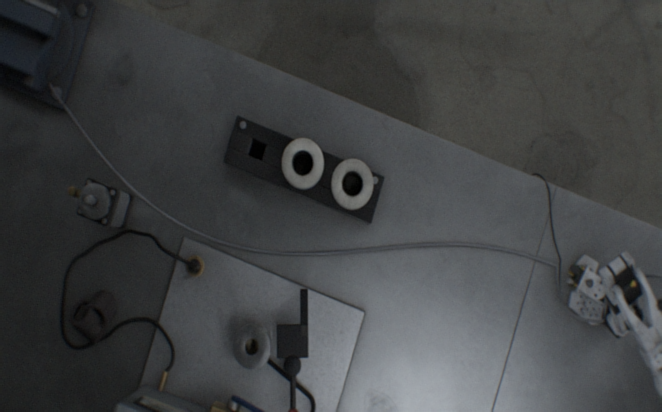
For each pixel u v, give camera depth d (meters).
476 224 2.046
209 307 2.027
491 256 2.043
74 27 2.041
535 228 2.045
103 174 2.048
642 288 1.821
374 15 2.966
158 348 2.024
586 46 2.964
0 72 2.001
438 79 2.960
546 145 2.954
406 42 2.963
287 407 2.021
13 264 2.041
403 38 2.964
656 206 2.949
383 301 2.040
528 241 2.045
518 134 2.955
